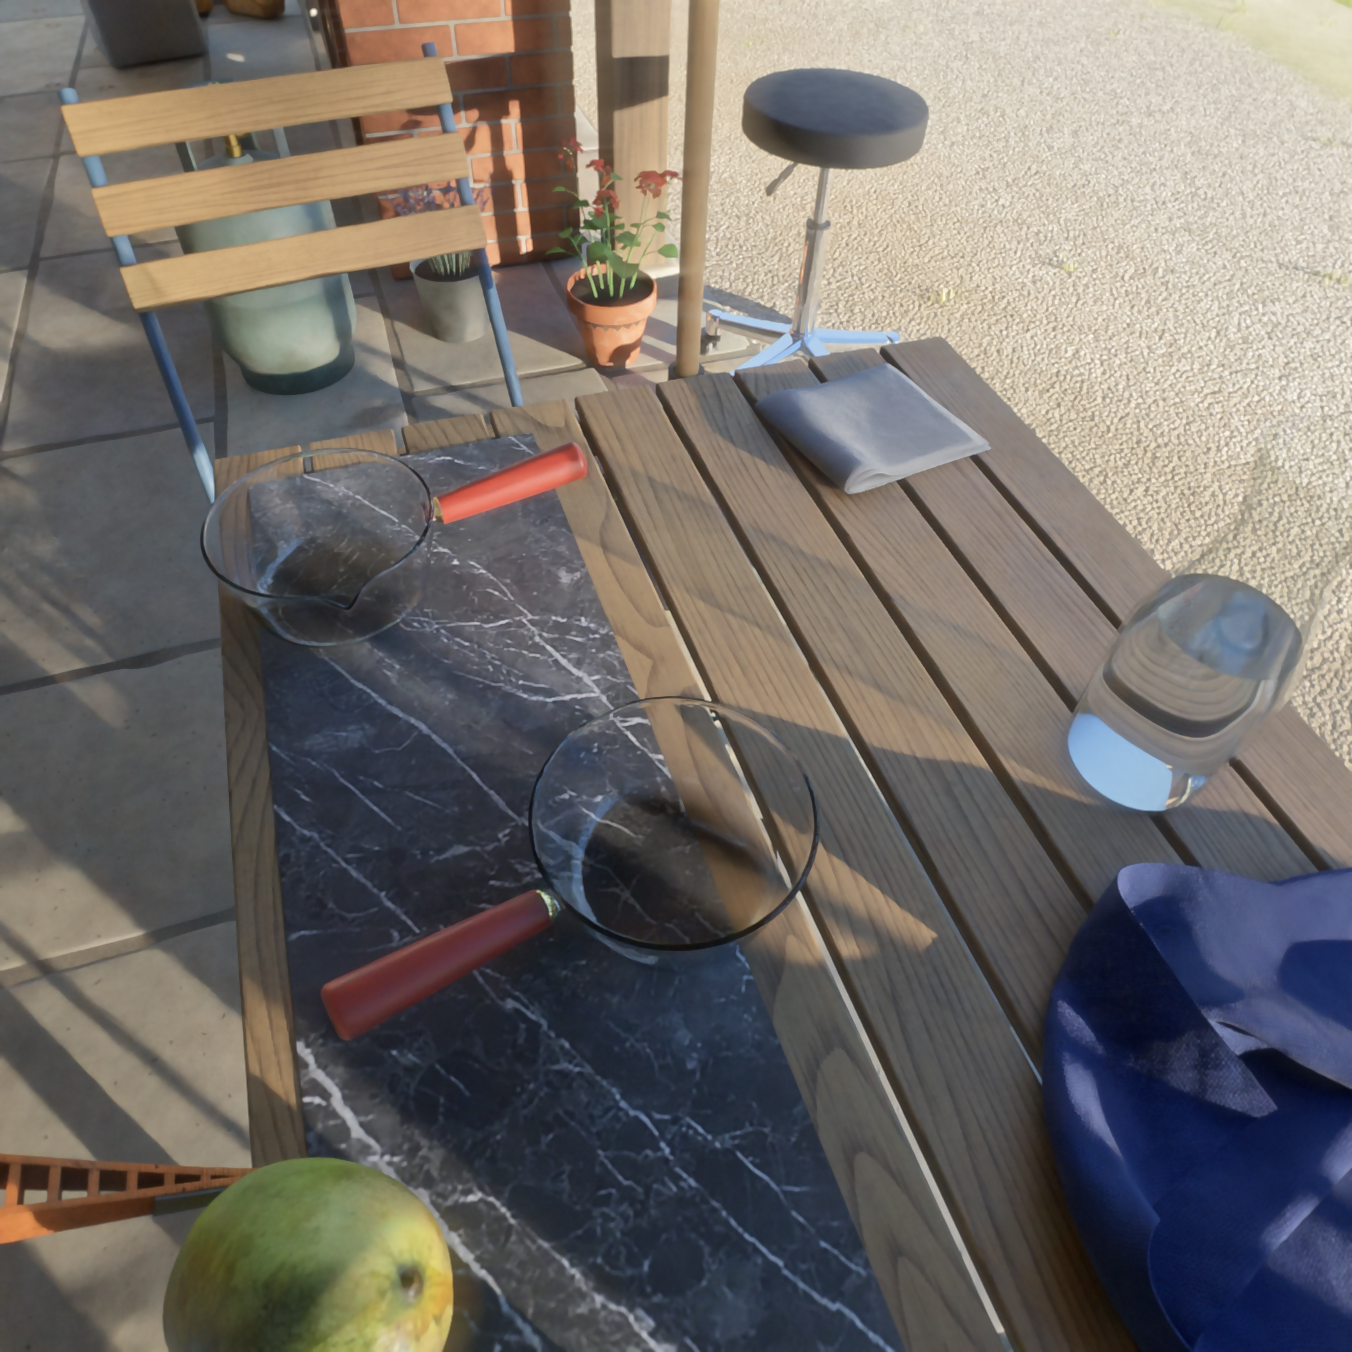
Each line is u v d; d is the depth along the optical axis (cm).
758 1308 39.6
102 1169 28.0
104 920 124.3
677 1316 39.3
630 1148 43.5
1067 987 48.4
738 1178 42.9
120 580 164.6
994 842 54.9
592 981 48.6
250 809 54.5
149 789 137.5
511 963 49.1
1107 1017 47.2
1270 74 369.2
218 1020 116.5
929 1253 41.2
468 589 66.4
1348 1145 43.1
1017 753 59.0
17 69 324.5
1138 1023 46.3
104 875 128.4
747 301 233.8
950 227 265.3
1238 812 56.8
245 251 105.3
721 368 214.0
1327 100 352.7
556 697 60.5
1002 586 68.7
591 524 71.4
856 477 73.7
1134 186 289.6
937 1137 44.4
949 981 49.4
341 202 261.7
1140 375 219.5
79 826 133.1
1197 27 406.4
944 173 289.7
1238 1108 44.4
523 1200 42.0
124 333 215.6
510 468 64.9
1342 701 156.9
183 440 190.4
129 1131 107.7
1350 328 238.6
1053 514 74.2
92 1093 110.2
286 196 105.4
